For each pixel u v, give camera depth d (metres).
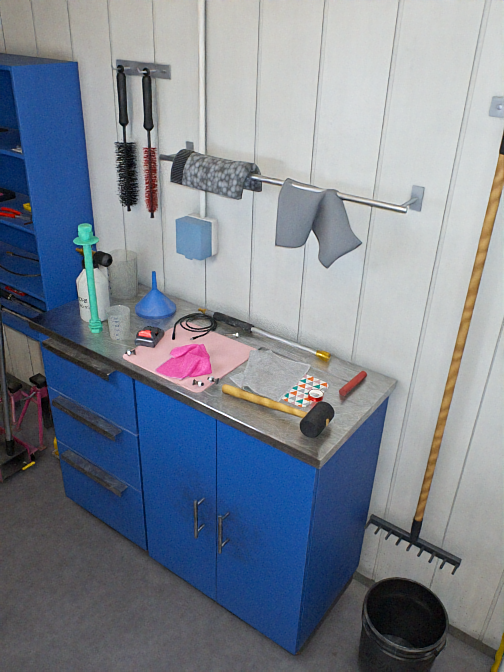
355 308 1.687
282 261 1.777
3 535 2.262
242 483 1.617
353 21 1.380
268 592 1.746
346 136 1.502
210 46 1.636
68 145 2.035
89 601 2.026
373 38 1.369
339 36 1.414
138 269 2.187
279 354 1.783
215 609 2.016
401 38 1.332
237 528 1.713
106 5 1.797
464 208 1.396
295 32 1.475
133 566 2.158
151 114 1.804
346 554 1.907
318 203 1.473
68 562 2.164
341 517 1.726
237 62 1.606
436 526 1.819
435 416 1.667
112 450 1.967
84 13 1.862
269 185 1.699
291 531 1.571
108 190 2.117
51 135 1.969
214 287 1.989
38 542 2.238
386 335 1.660
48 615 1.975
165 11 1.679
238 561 1.777
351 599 2.067
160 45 1.736
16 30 2.080
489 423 1.575
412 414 1.711
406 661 1.647
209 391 1.612
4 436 2.585
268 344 1.844
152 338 1.783
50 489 2.482
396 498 1.872
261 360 1.741
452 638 1.948
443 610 1.735
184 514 1.855
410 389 1.687
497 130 1.288
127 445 1.898
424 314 1.570
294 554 1.602
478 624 1.871
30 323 1.935
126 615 1.985
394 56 1.360
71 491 2.275
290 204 1.511
